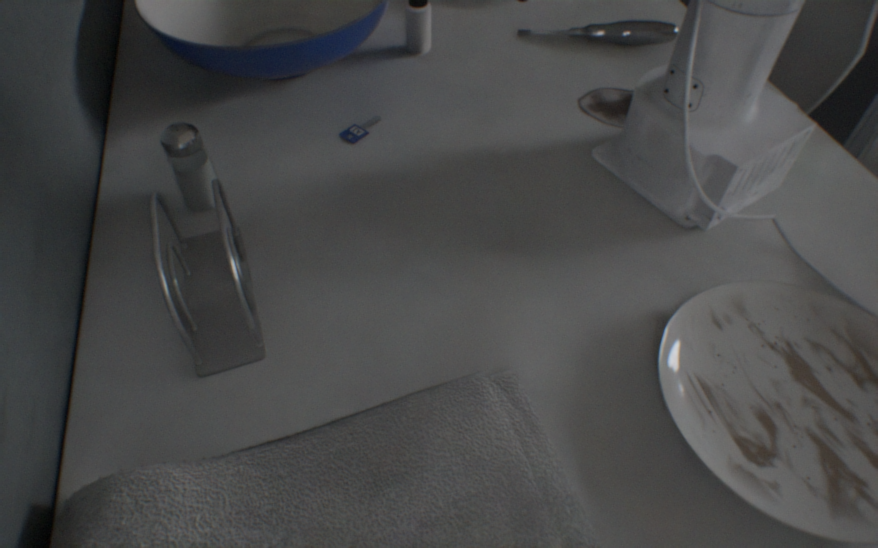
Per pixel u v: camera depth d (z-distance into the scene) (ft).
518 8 2.664
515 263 1.715
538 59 2.396
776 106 1.755
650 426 1.392
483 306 1.620
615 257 1.724
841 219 1.807
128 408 1.441
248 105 2.226
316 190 1.924
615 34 2.400
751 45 1.510
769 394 1.418
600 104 2.190
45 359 1.407
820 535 1.171
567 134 2.088
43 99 1.690
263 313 1.615
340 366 1.507
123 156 2.048
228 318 1.590
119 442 1.386
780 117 1.721
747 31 1.486
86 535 1.121
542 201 1.876
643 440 1.371
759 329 1.530
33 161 1.551
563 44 2.466
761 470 1.294
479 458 1.267
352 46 2.089
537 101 2.215
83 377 1.497
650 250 1.739
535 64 2.373
